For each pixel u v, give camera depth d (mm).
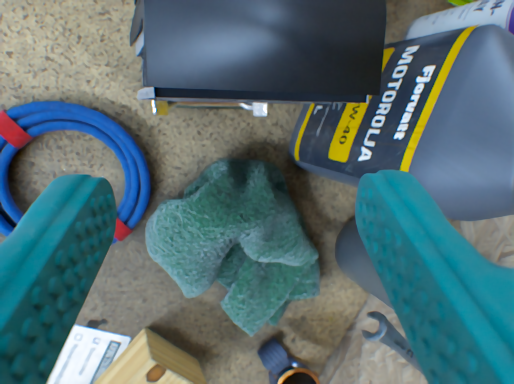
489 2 301
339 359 432
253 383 404
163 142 313
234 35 172
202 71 170
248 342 390
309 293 368
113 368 328
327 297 416
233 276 360
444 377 54
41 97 274
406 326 65
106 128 280
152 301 340
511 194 179
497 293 52
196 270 307
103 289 321
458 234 65
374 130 247
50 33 268
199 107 304
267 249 325
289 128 354
